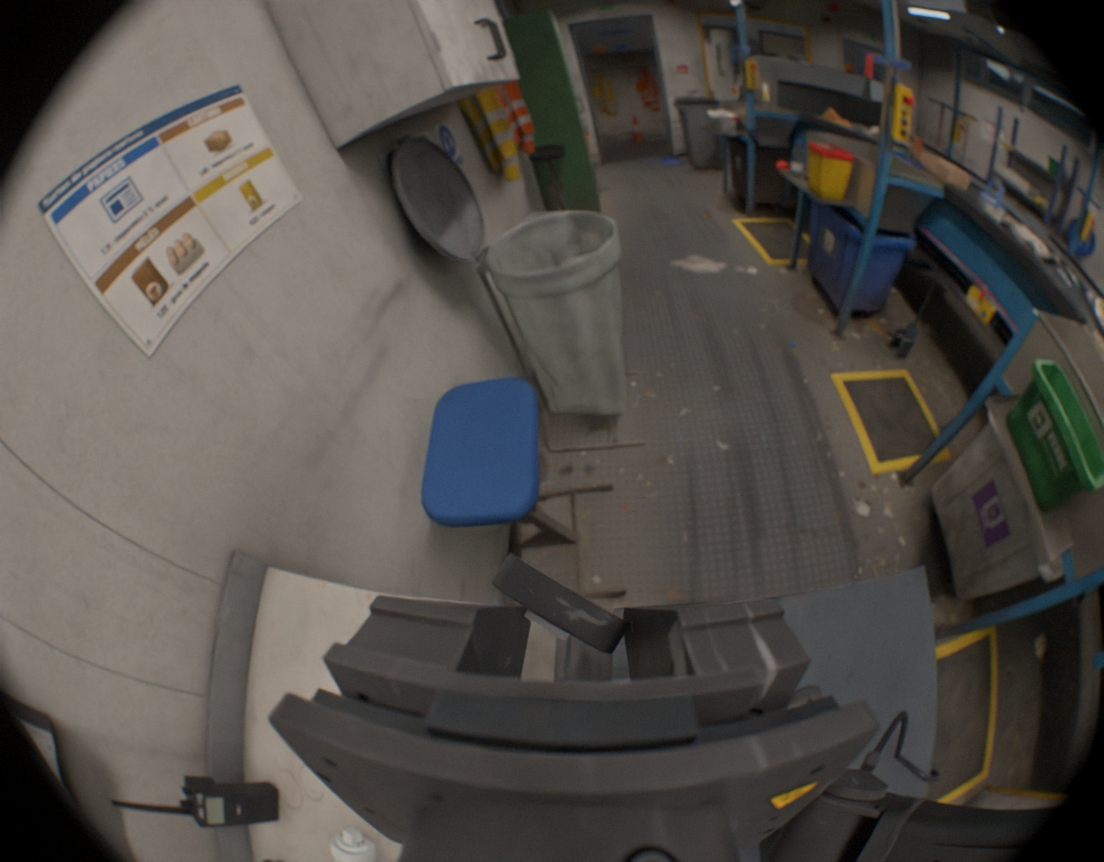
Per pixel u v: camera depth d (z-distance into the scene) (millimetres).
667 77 2739
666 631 74
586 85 2955
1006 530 468
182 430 280
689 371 1653
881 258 1162
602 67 3443
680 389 1608
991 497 556
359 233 624
